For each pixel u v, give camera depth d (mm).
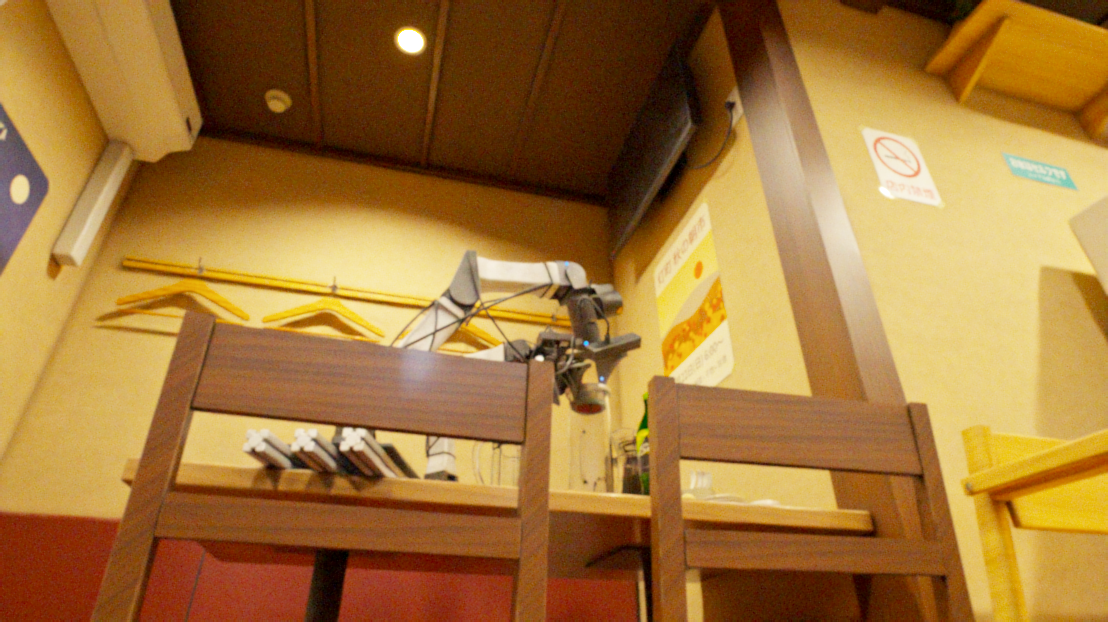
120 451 1893
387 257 2498
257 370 657
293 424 2072
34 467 1812
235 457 1972
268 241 2394
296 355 676
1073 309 1464
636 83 2384
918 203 1512
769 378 1476
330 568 1107
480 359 738
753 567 714
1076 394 1313
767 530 1059
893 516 1041
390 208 2624
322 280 2370
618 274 2684
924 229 1464
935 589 780
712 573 1489
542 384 743
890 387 1165
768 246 1556
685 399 788
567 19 2150
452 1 2093
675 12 2124
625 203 2341
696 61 2157
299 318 2268
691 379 1871
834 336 1251
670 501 726
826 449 803
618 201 2429
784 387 1412
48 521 1688
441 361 722
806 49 1749
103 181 2065
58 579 1629
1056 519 949
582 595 1960
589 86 2398
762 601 1380
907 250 1406
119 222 2272
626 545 1176
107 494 1827
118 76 1924
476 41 2227
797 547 736
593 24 2166
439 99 2455
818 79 1682
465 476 2136
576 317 1277
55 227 1909
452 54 2275
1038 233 1589
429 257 2550
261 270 2325
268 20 2151
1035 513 944
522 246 2705
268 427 2046
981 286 1413
